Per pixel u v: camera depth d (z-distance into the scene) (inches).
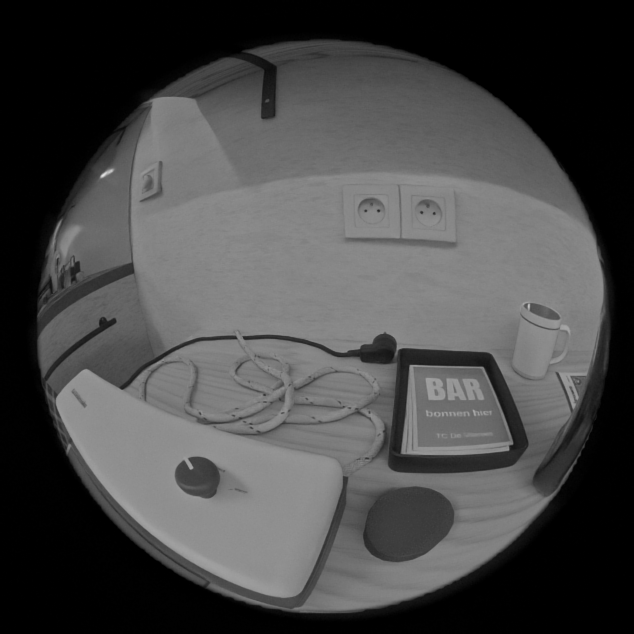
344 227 14.96
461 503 6.16
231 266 18.32
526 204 11.12
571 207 8.86
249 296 18.87
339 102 11.85
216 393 12.93
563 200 9.16
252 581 2.38
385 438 9.73
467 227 13.23
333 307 17.51
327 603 2.99
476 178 11.77
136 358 22.44
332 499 4.74
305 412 11.54
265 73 10.93
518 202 11.32
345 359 15.71
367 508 6.80
